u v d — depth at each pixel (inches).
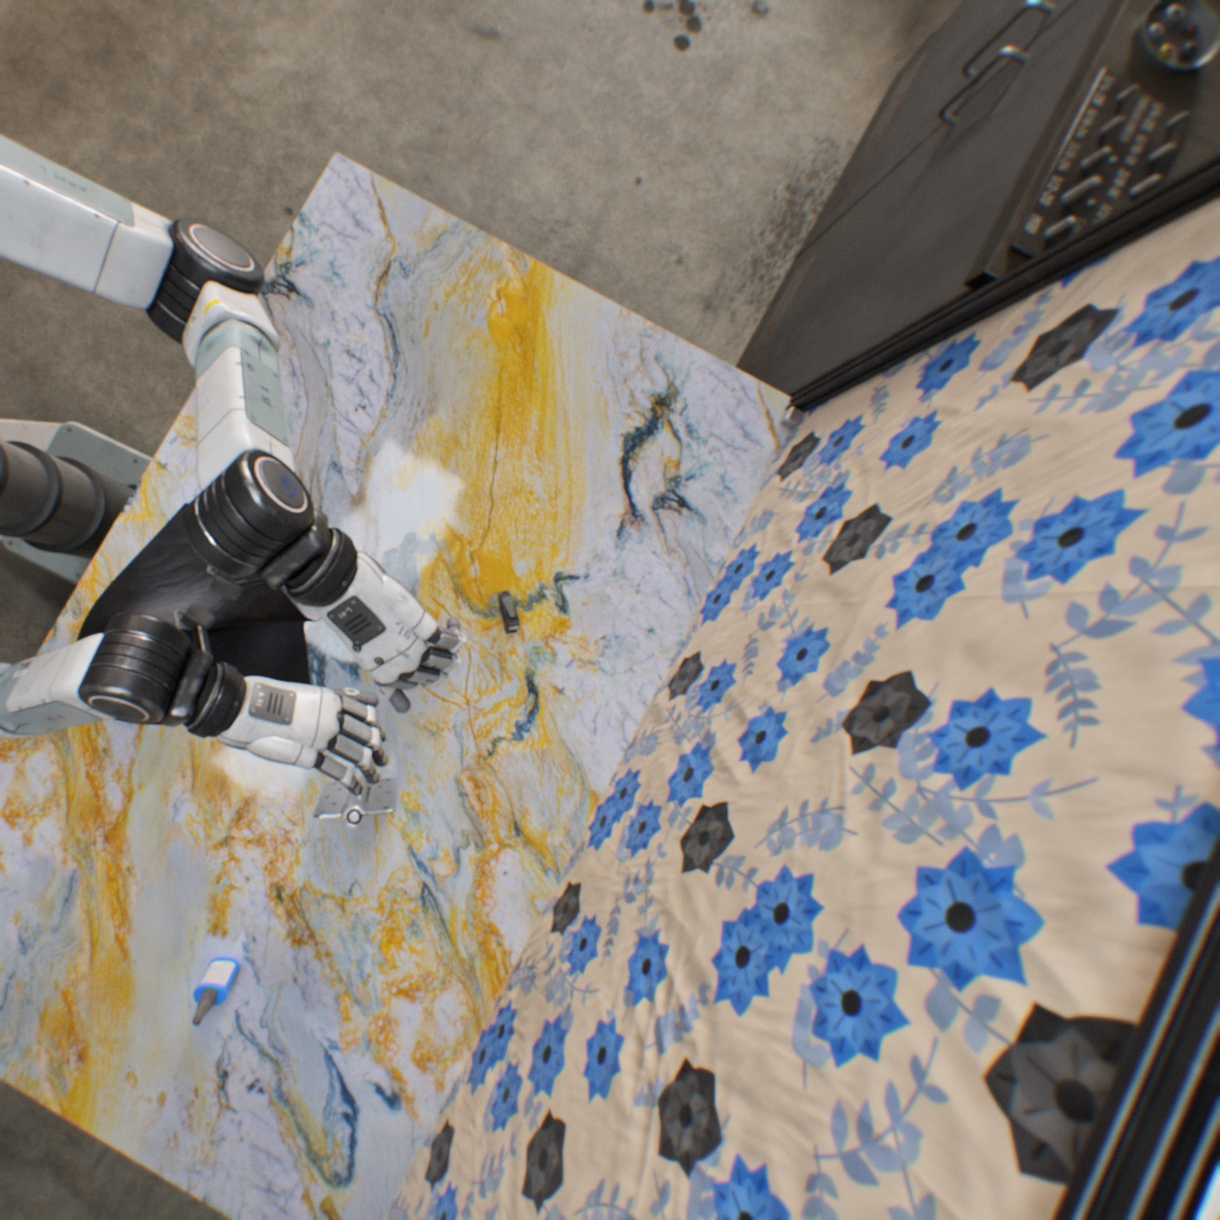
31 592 61.41
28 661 23.67
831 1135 13.10
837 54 66.16
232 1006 30.56
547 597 32.17
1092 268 18.82
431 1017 30.57
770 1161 14.02
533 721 31.68
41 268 21.30
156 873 31.03
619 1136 18.60
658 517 32.52
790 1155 13.67
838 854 16.52
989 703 14.76
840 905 15.69
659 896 22.77
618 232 64.54
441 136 65.26
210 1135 30.11
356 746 22.65
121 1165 57.42
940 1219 10.77
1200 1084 8.43
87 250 21.27
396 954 30.79
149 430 62.71
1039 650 14.29
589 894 27.53
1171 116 28.49
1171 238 16.73
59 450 53.65
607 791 31.07
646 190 64.90
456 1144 27.13
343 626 19.56
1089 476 15.37
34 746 31.48
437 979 30.70
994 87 39.35
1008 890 12.38
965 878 13.25
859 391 28.15
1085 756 12.33
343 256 33.53
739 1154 14.79
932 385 23.28
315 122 65.31
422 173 64.93
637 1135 17.97
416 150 65.12
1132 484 14.26
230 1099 30.24
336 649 31.92
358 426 32.82
